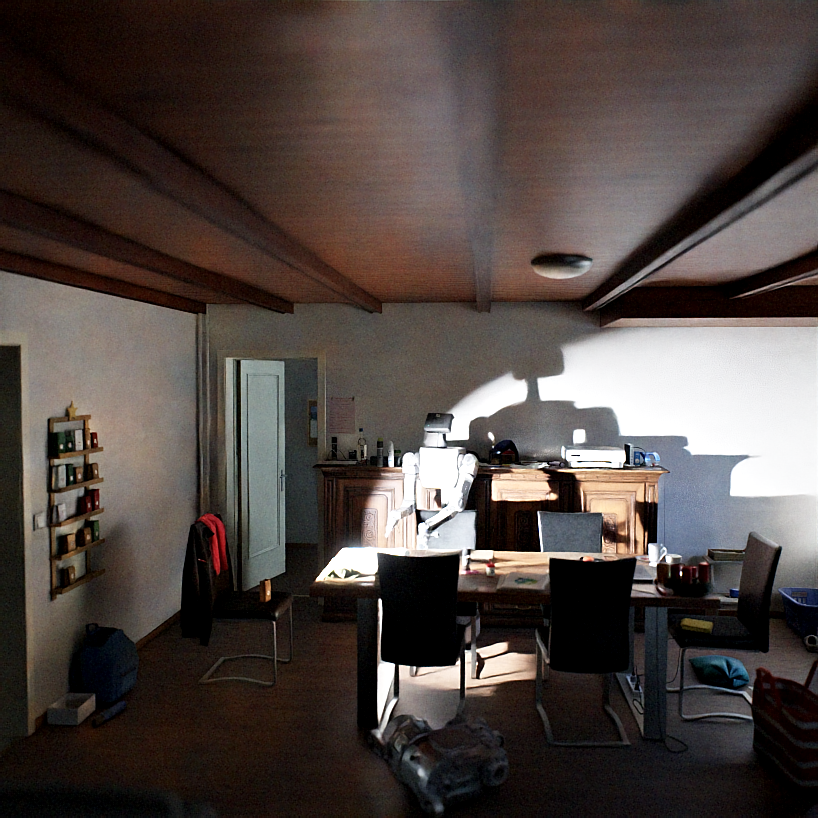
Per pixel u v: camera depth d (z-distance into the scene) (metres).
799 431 5.909
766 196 2.240
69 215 2.876
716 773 3.624
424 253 3.726
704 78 1.551
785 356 5.897
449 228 3.105
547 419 6.086
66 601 4.365
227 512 6.379
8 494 3.933
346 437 6.244
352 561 4.540
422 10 1.267
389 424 6.206
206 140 1.962
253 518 6.793
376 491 5.794
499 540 5.708
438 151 2.053
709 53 1.432
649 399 6.006
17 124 1.841
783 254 3.733
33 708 4.026
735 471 5.966
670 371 5.982
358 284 4.960
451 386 6.147
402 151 2.054
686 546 6.025
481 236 2.880
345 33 1.352
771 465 5.939
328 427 6.254
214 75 1.541
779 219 2.916
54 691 4.249
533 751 3.834
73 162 2.165
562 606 3.853
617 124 1.832
